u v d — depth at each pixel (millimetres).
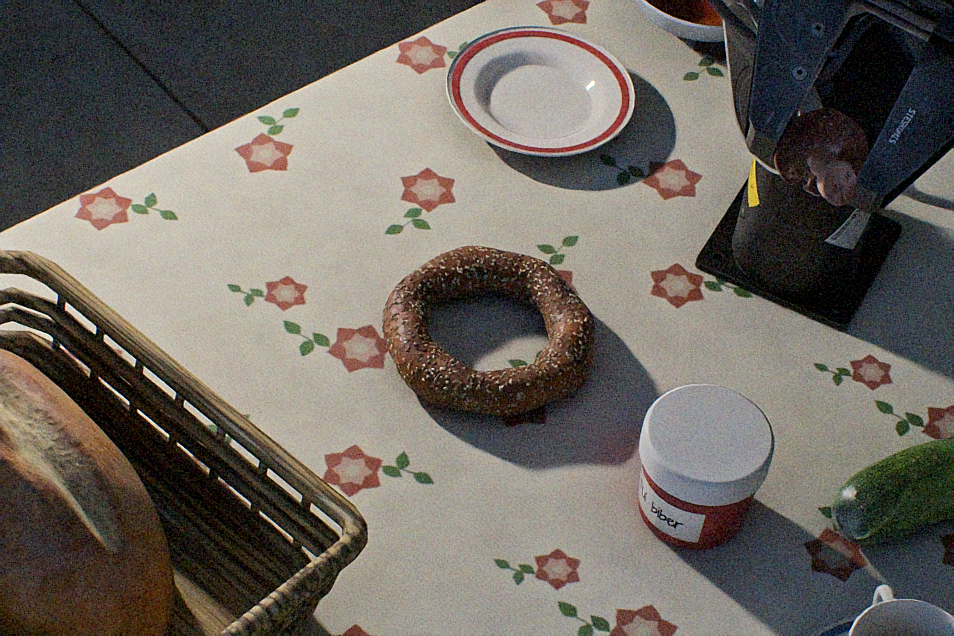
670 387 1332
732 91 1314
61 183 2440
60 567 1140
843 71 1283
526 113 1454
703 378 1338
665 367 1341
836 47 1291
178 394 1212
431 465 1282
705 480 1216
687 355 1348
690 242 1404
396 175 1417
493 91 1464
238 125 1431
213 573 1216
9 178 2438
